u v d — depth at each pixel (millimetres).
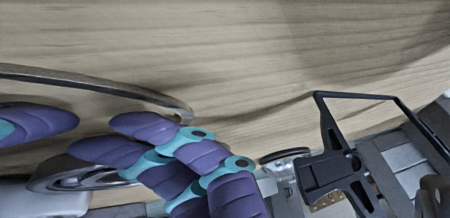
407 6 69
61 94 54
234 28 53
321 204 1984
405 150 386
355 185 74
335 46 76
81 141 54
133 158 59
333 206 2001
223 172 61
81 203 103
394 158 369
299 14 56
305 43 69
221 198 52
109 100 62
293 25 59
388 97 165
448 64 144
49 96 53
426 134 149
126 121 54
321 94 111
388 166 352
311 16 58
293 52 71
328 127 87
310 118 151
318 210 1940
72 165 76
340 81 107
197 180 65
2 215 75
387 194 314
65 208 94
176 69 60
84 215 171
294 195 1706
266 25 56
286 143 203
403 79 140
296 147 238
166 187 59
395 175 344
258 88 85
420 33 89
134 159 59
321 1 55
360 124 245
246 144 157
